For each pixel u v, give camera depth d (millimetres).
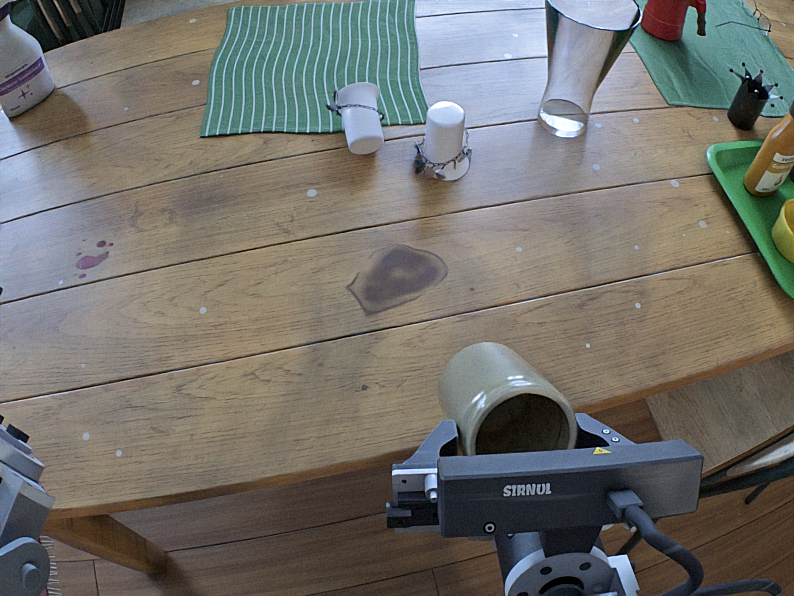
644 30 1031
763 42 1066
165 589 1225
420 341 701
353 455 633
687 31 1046
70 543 889
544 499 265
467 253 763
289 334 700
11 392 647
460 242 771
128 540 1057
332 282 736
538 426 468
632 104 919
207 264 745
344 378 676
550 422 452
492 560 1290
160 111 883
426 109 888
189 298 720
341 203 797
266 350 690
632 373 687
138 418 642
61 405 644
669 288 746
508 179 826
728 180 842
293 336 699
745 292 747
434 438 403
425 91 910
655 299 737
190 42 971
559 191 818
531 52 972
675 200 821
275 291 728
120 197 797
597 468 265
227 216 782
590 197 816
